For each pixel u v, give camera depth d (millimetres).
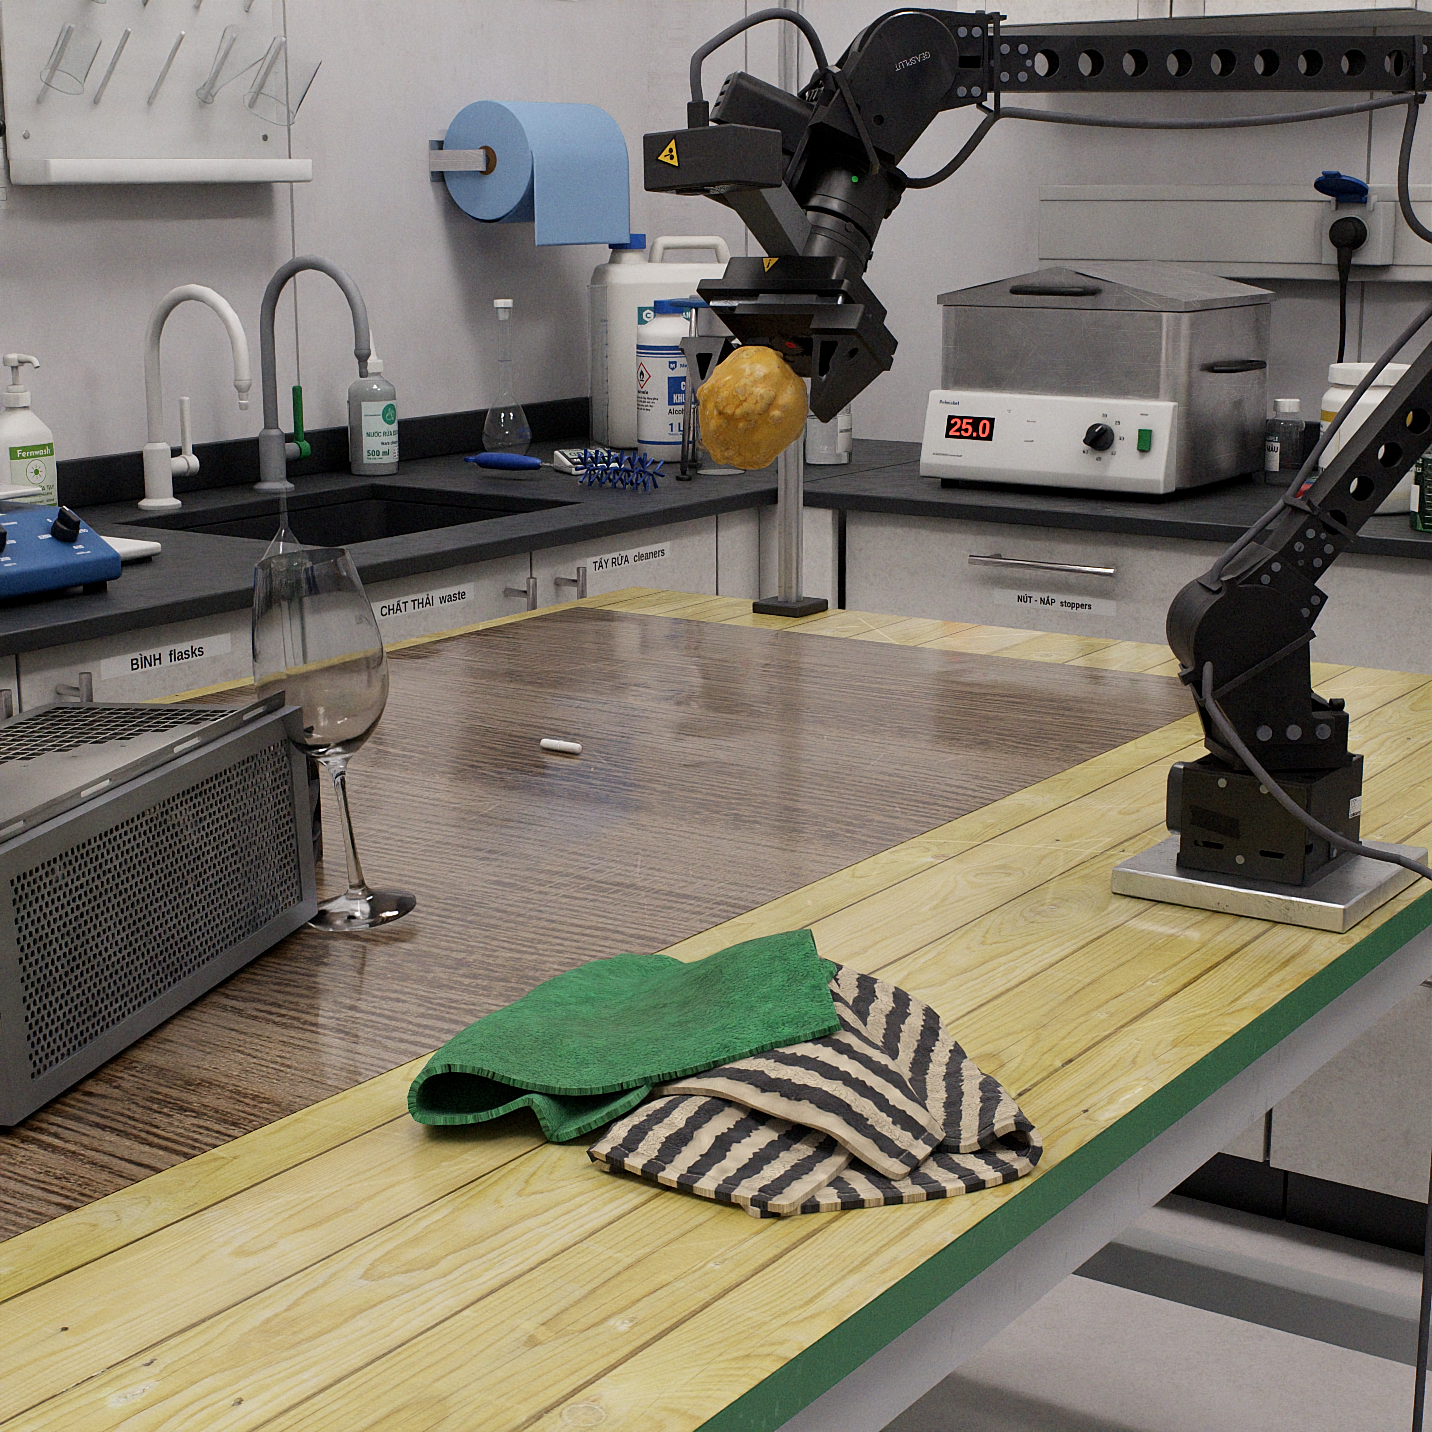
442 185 3511
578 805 1765
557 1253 1025
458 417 3572
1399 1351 2292
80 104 2937
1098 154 3499
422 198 3479
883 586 3120
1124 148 3474
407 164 3445
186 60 3067
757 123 1396
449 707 2100
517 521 2851
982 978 1377
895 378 3768
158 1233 1046
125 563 2553
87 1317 968
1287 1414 2548
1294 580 1481
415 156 3456
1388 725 2009
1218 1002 1333
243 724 1406
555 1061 1177
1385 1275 2872
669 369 3406
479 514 3132
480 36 3538
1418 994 2791
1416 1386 1554
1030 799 1776
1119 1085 1212
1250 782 1494
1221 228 3353
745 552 3171
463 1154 1131
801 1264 1013
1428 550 2659
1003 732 1991
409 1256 1023
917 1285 1012
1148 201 3409
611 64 3798
